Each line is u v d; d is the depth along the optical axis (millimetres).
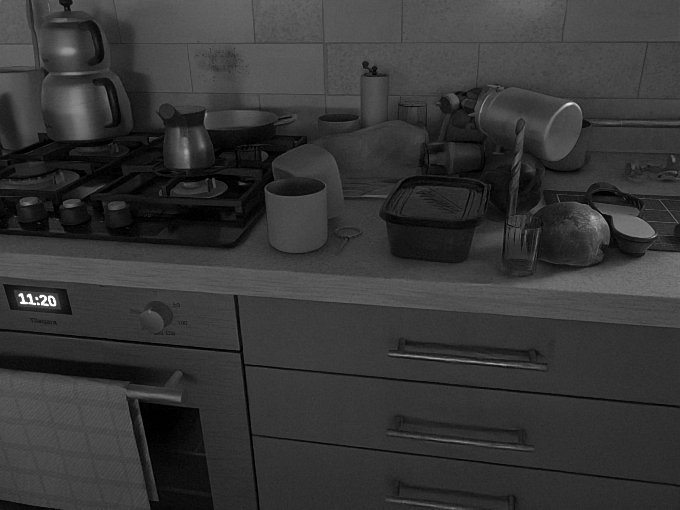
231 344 812
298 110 1261
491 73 1158
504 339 730
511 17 1110
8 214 890
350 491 887
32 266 781
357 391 806
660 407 730
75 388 820
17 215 885
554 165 1056
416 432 778
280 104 1263
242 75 1251
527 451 750
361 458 856
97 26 1038
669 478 771
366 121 1130
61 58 1074
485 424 790
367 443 842
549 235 703
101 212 890
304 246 749
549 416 765
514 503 821
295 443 867
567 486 808
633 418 743
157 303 800
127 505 904
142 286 762
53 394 832
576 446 777
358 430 835
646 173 1040
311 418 841
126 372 870
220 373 838
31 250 785
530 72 1144
